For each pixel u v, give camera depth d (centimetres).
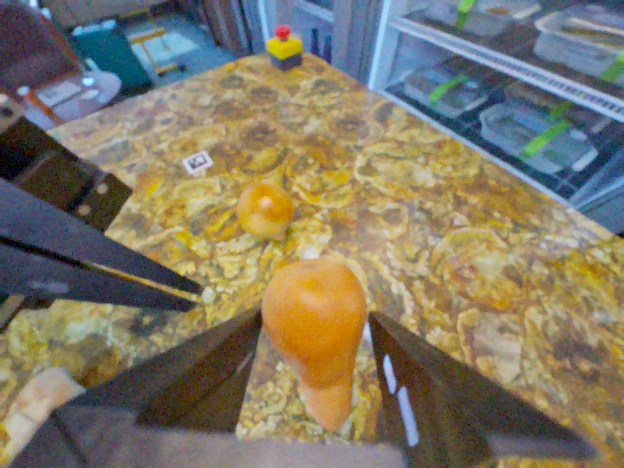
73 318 27.6
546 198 33.5
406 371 7.3
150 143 45.0
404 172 37.5
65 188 10.7
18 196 7.8
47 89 154.1
